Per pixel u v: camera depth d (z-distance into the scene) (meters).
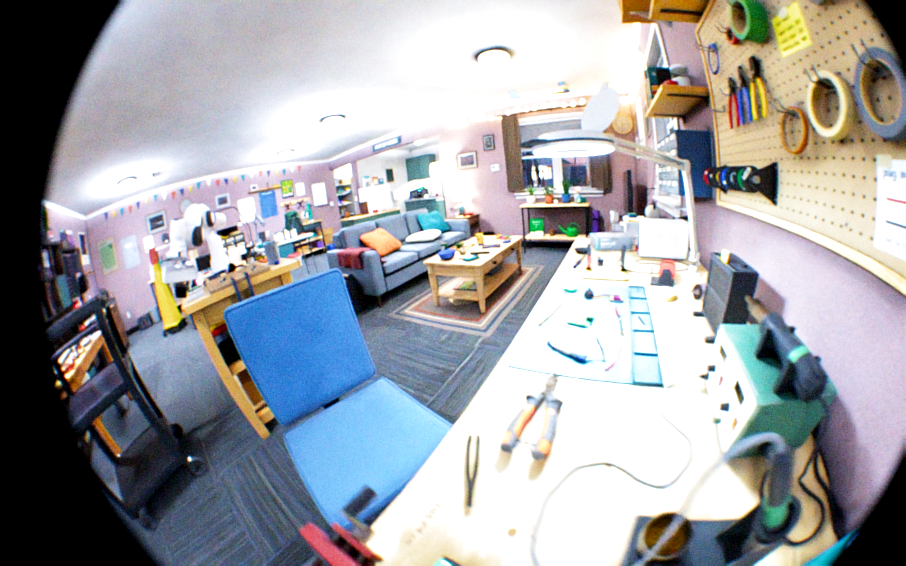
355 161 5.683
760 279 0.430
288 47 1.113
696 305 0.592
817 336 0.194
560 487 0.238
